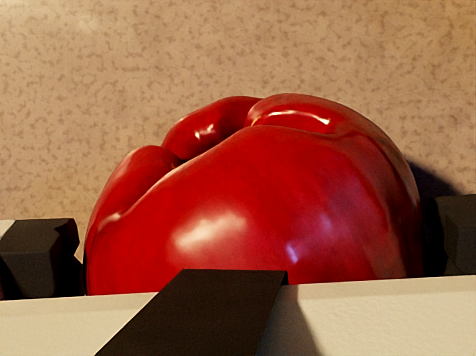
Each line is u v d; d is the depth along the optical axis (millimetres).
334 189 96
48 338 63
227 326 55
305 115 112
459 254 107
